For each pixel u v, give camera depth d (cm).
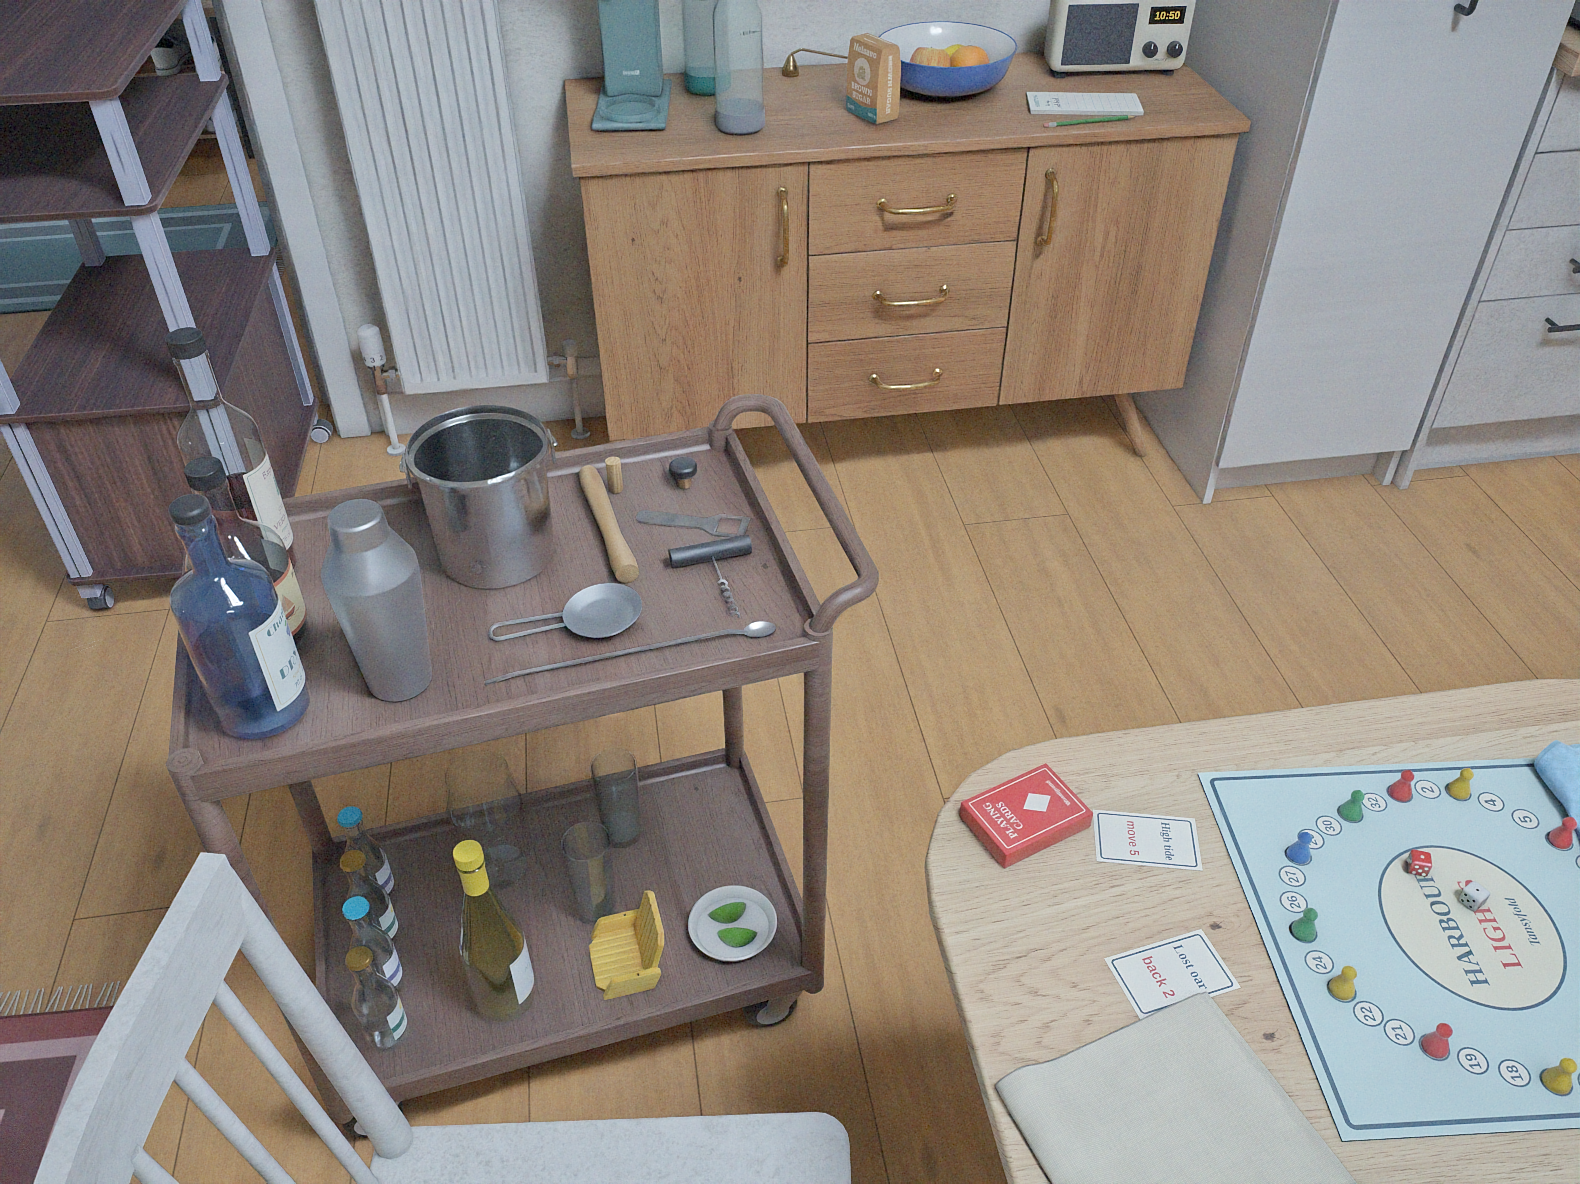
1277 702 226.0
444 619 136.5
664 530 148.0
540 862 184.6
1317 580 251.1
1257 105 231.1
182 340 122.9
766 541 146.3
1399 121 218.6
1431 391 259.4
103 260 257.0
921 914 192.7
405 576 118.4
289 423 269.1
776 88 242.6
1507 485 274.7
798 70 247.2
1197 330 263.9
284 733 124.1
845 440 288.5
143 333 235.3
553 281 275.3
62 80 186.7
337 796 210.5
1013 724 222.2
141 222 197.4
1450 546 259.0
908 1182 162.2
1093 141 227.4
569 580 141.3
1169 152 232.4
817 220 230.0
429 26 226.6
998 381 258.3
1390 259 236.1
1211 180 237.3
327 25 223.9
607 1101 170.5
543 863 184.5
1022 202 234.5
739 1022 179.2
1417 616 243.0
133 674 232.3
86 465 224.6
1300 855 107.6
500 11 239.3
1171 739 119.2
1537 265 242.2
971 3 252.0
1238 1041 95.4
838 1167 117.6
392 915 171.7
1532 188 231.3
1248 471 272.2
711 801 193.1
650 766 195.5
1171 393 279.3
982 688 228.8
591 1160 118.2
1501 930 103.0
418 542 146.5
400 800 209.8
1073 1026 96.9
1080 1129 89.7
